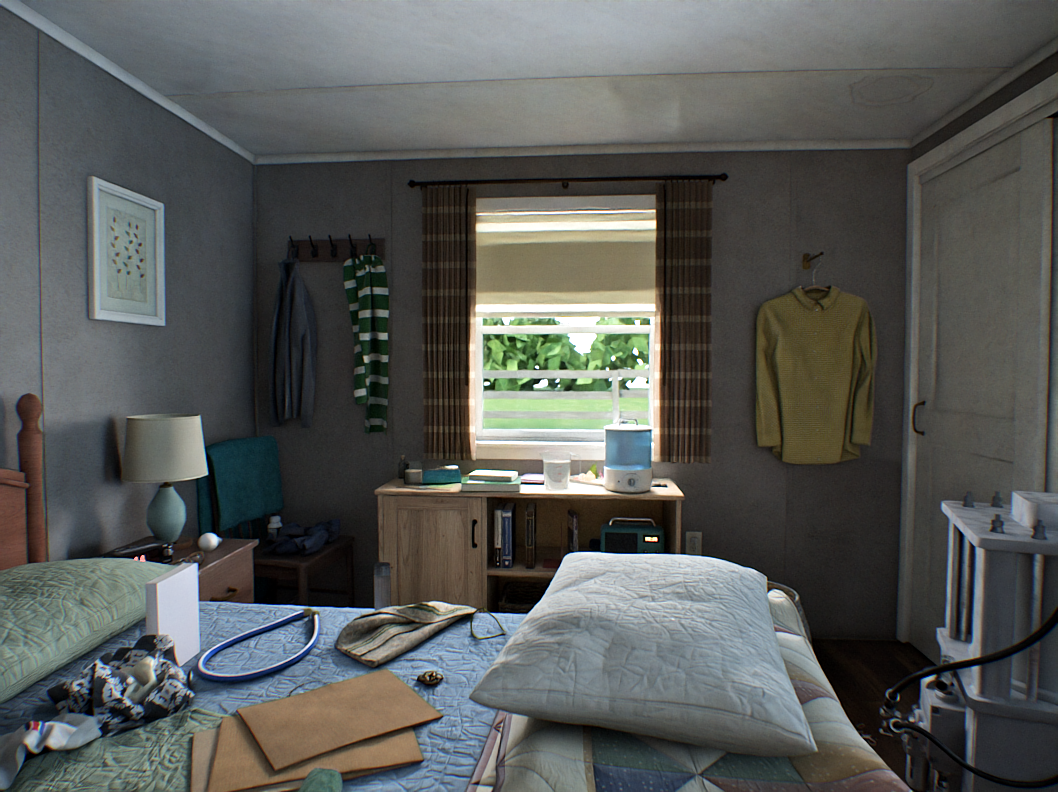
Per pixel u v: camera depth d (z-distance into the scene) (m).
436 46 1.931
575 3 1.699
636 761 0.841
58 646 1.145
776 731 0.788
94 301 1.928
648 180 2.707
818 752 0.846
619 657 0.912
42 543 1.662
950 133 2.390
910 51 1.932
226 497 2.525
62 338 1.830
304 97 2.293
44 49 1.742
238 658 1.277
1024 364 2.009
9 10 1.621
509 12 1.743
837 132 2.619
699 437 2.732
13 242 1.660
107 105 1.995
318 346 2.933
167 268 2.311
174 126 2.339
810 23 1.785
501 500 2.870
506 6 1.714
